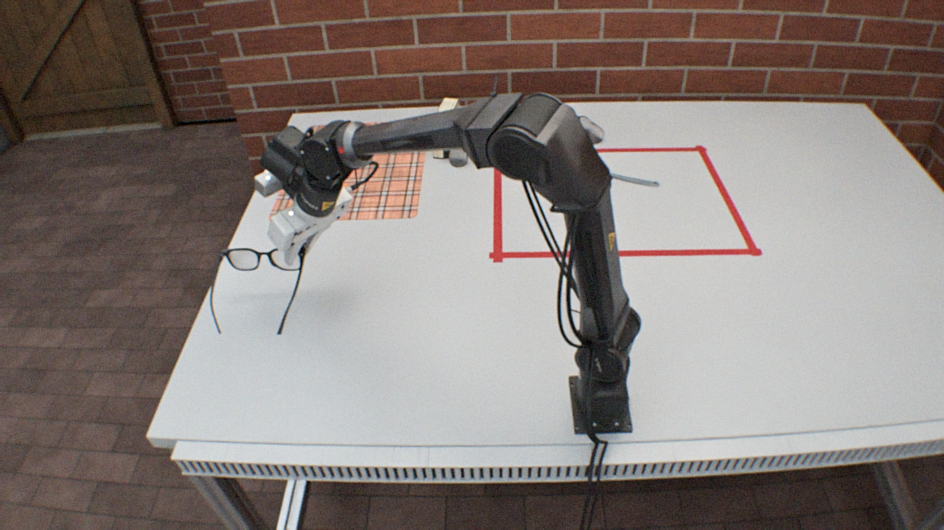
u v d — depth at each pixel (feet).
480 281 3.365
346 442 2.648
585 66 4.959
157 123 10.567
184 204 8.583
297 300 3.330
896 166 3.998
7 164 9.964
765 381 2.745
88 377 6.245
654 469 2.561
